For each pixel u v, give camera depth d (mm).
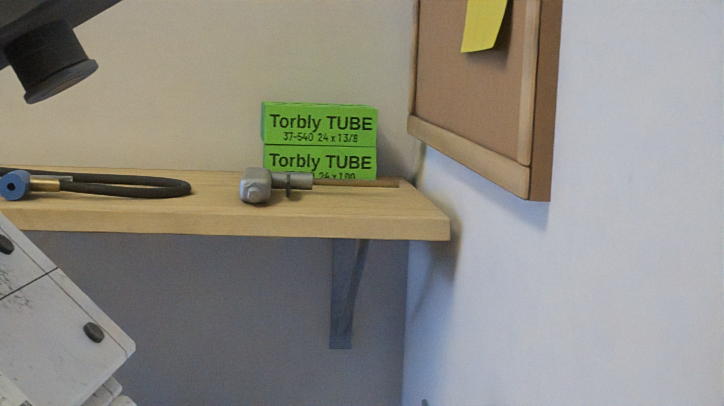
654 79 507
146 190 971
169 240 1216
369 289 1244
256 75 1201
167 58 1190
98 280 1215
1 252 291
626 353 533
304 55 1203
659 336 492
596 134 588
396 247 1241
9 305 273
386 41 1210
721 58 436
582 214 609
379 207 983
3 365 250
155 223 912
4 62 254
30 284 290
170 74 1193
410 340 1212
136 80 1190
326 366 1252
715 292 435
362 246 1020
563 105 651
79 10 242
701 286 448
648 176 511
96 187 960
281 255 1230
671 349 478
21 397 245
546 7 657
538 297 694
